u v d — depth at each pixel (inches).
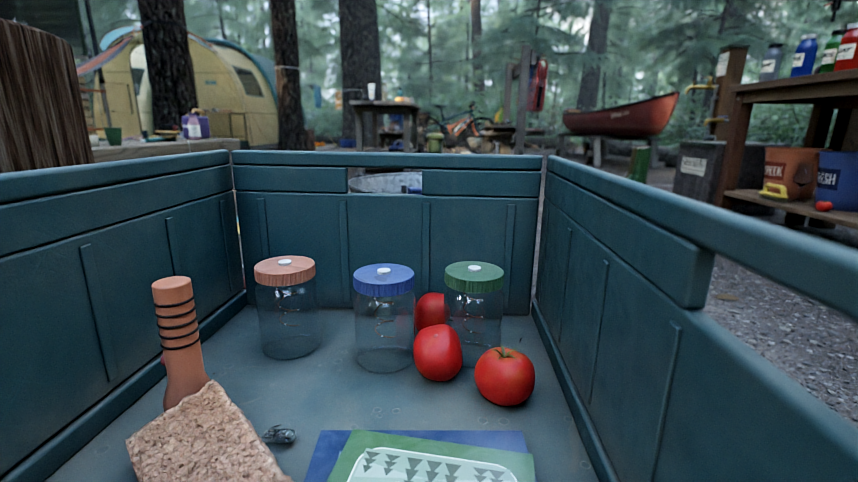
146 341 18.23
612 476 12.95
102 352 15.88
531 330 24.21
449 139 310.69
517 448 14.78
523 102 166.60
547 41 537.78
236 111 293.52
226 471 12.61
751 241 7.35
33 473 13.23
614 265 13.45
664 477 10.02
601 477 13.62
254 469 12.50
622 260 12.99
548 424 16.62
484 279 19.23
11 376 12.63
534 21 533.16
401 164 23.61
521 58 162.54
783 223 101.78
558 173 20.98
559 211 20.59
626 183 12.84
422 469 13.28
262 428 16.17
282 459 14.70
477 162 23.35
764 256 7.03
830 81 71.23
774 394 6.73
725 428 7.89
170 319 14.71
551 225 22.09
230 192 24.79
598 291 14.57
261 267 20.37
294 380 19.20
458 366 18.67
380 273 19.60
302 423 16.47
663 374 10.01
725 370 7.93
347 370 20.04
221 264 24.03
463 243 24.66
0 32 30.27
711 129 144.18
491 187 23.68
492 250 24.67
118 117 299.19
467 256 24.86
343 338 23.00
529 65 162.83
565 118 304.99
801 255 6.29
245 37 1012.43
